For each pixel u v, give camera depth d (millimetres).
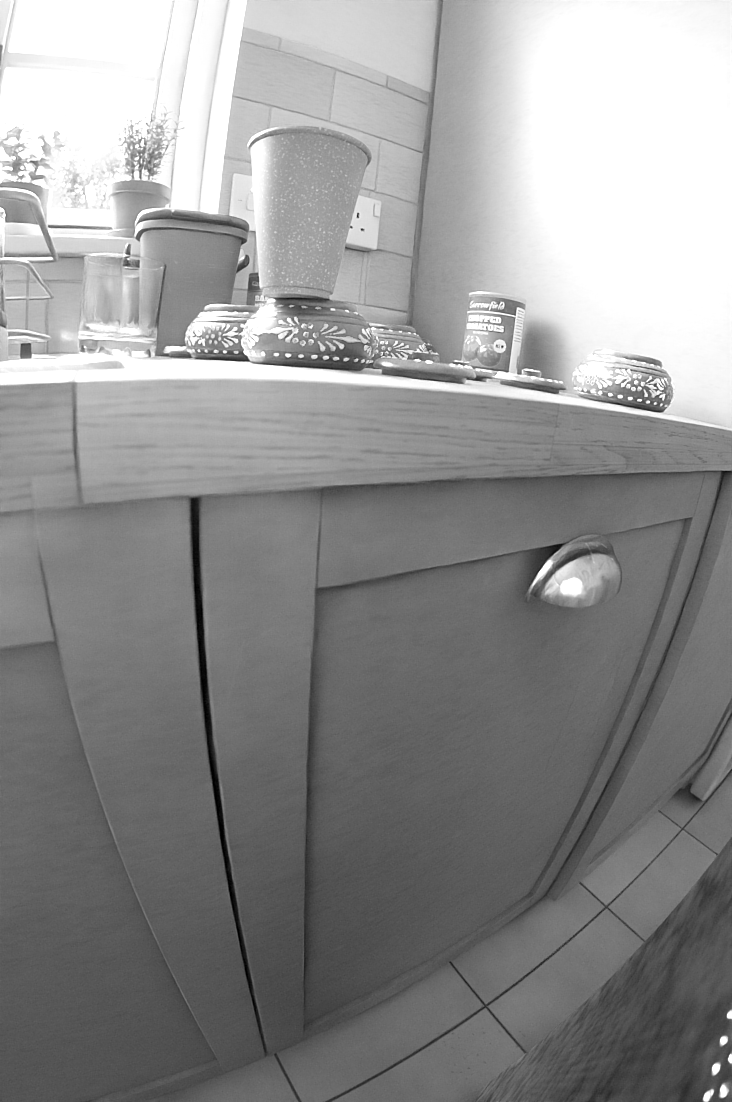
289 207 264
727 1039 93
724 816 958
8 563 141
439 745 322
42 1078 242
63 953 212
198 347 388
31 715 167
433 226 754
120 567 163
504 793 414
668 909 741
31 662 162
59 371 155
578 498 296
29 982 205
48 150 501
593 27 420
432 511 233
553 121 515
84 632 163
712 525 446
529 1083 274
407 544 232
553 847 587
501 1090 342
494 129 601
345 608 235
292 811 256
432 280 778
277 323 306
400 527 226
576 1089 177
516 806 444
